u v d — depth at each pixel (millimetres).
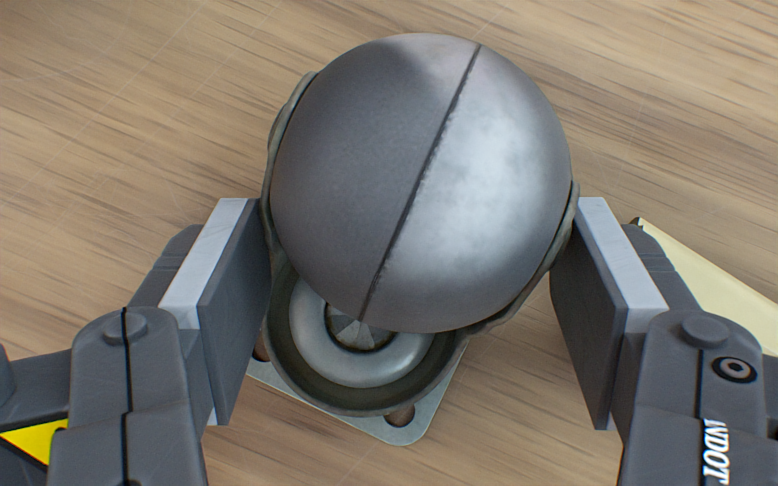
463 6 156
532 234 96
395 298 97
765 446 60
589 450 150
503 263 95
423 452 150
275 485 150
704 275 130
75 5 156
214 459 150
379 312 101
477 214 90
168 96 155
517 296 115
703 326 81
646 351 79
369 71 95
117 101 154
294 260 105
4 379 80
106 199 153
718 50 155
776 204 153
